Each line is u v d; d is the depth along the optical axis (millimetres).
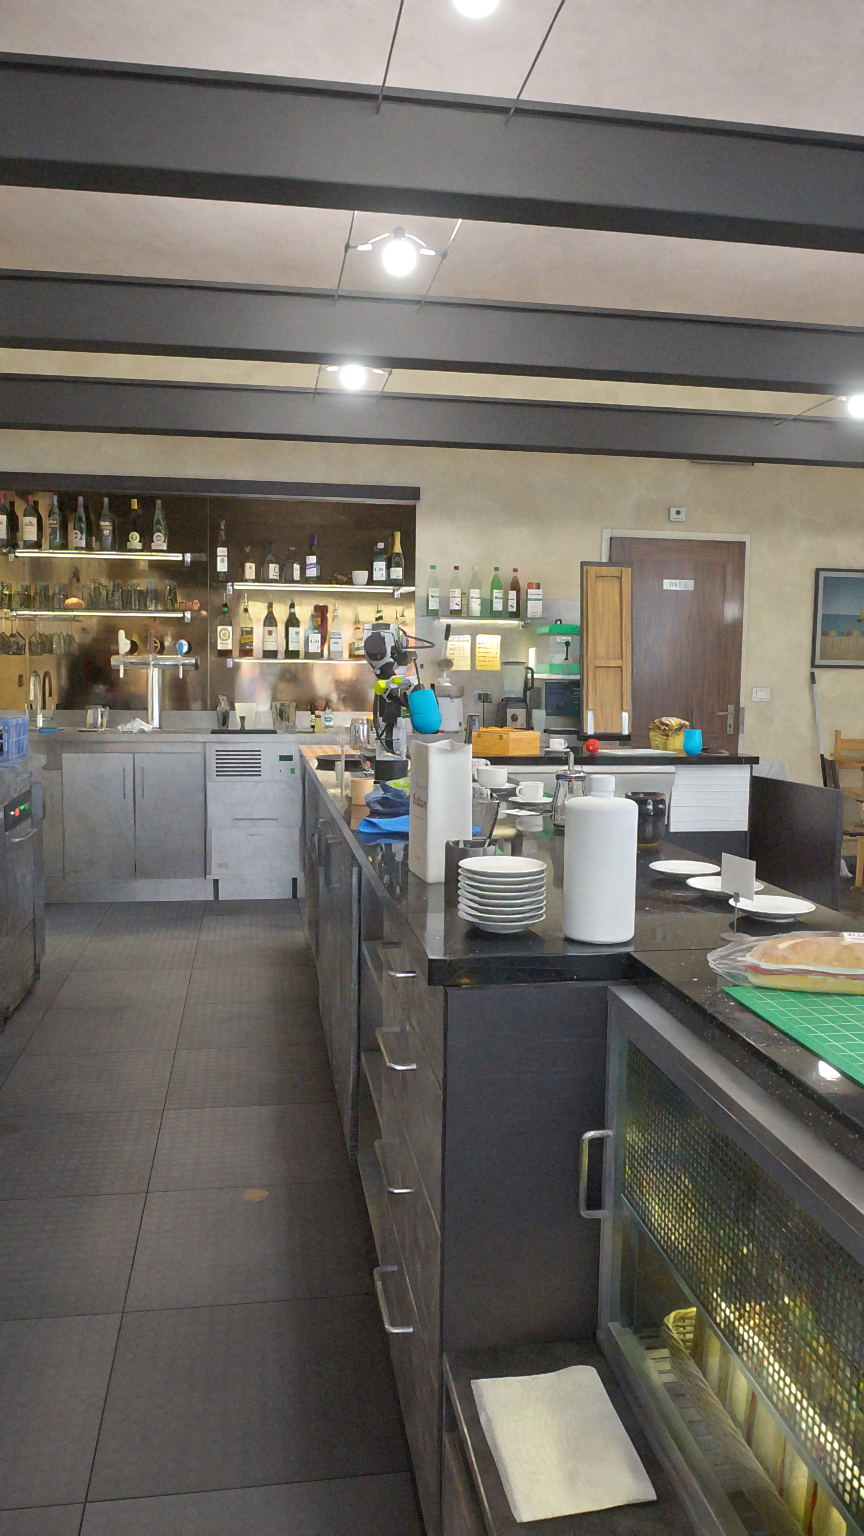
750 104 4071
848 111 4105
